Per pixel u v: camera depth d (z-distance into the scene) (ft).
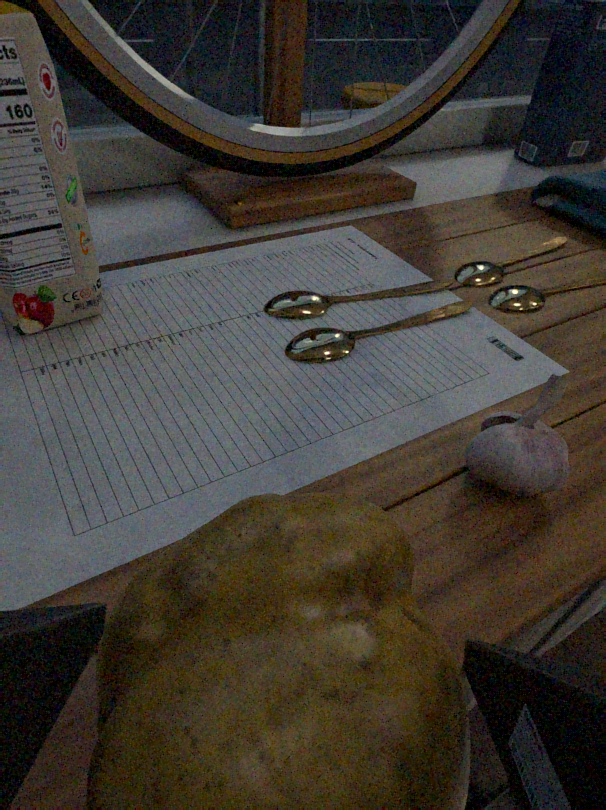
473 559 0.874
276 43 1.826
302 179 2.023
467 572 0.854
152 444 1.017
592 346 1.388
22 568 0.805
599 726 0.200
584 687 0.218
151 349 1.245
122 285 1.456
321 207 1.922
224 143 1.738
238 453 1.014
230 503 0.924
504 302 1.496
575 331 1.439
